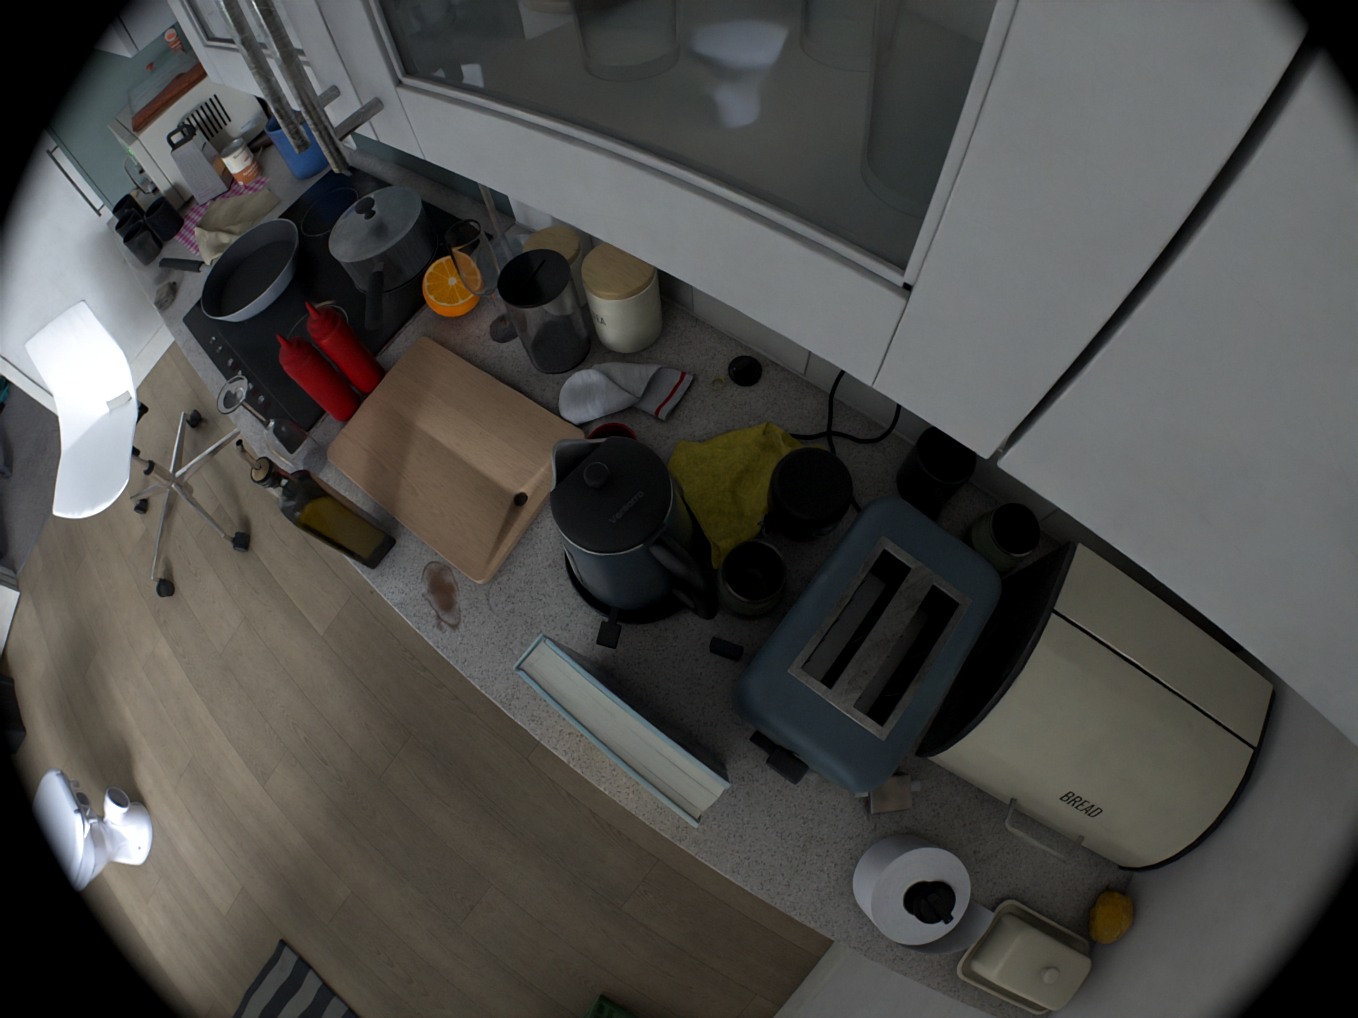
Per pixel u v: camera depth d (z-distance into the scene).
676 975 1.254
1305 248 0.081
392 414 0.835
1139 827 0.512
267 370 0.890
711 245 0.224
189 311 0.965
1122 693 0.518
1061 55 0.092
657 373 0.859
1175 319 0.122
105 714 1.433
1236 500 0.145
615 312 0.792
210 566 1.679
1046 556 0.630
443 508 0.777
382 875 1.332
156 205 1.027
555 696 0.478
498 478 0.794
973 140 0.124
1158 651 0.526
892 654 0.603
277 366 0.892
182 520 1.746
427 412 0.835
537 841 1.397
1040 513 0.752
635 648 0.723
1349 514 0.111
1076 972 0.481
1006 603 0.679
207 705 1.491
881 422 0.835
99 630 1.560
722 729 0.685
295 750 1.460
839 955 1.194
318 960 1.196
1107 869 0.586
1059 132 0.107
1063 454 0.191
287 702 1.516
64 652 1.508
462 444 0.814
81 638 1.539
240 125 1.137
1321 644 0.150
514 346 0.895
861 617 0.618
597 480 0.546
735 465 0.789
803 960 1.266
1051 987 0.477
